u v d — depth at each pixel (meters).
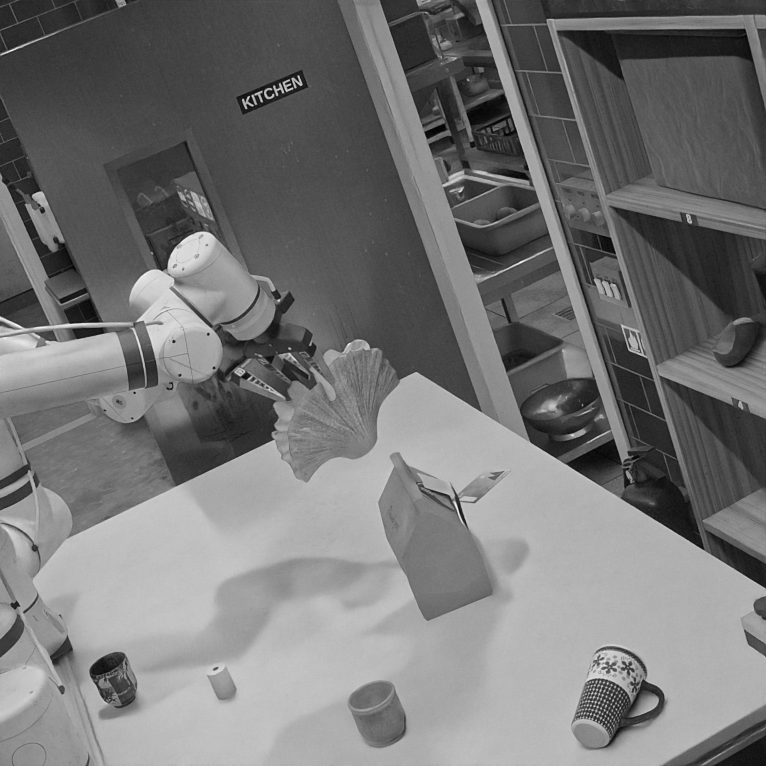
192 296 2.386
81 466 6.876
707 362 2.606
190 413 3.919
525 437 4.394
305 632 2.776
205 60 3.717
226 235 3.841
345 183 3.937
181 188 4.894
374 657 2.604
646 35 2.286
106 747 2.637
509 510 2.949
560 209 3.105
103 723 2.721
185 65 3.700
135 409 2.681
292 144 3.855
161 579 3.222
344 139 3.907
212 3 3.690
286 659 2.706
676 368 2.629
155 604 3.116
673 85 2.271
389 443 3.487
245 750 2.469
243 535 3.288
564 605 2.544
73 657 3.018
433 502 2.667
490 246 4.612
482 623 2.583
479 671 2.445
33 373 2.176
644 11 2.150
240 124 3.790
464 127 10.064
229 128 3.781
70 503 6.469
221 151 3.787
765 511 2.745
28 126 3.588
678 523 3.067
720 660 2.241
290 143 3.853
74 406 7.812
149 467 6.544
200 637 2.905
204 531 3.385
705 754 2.102
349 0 3.875
